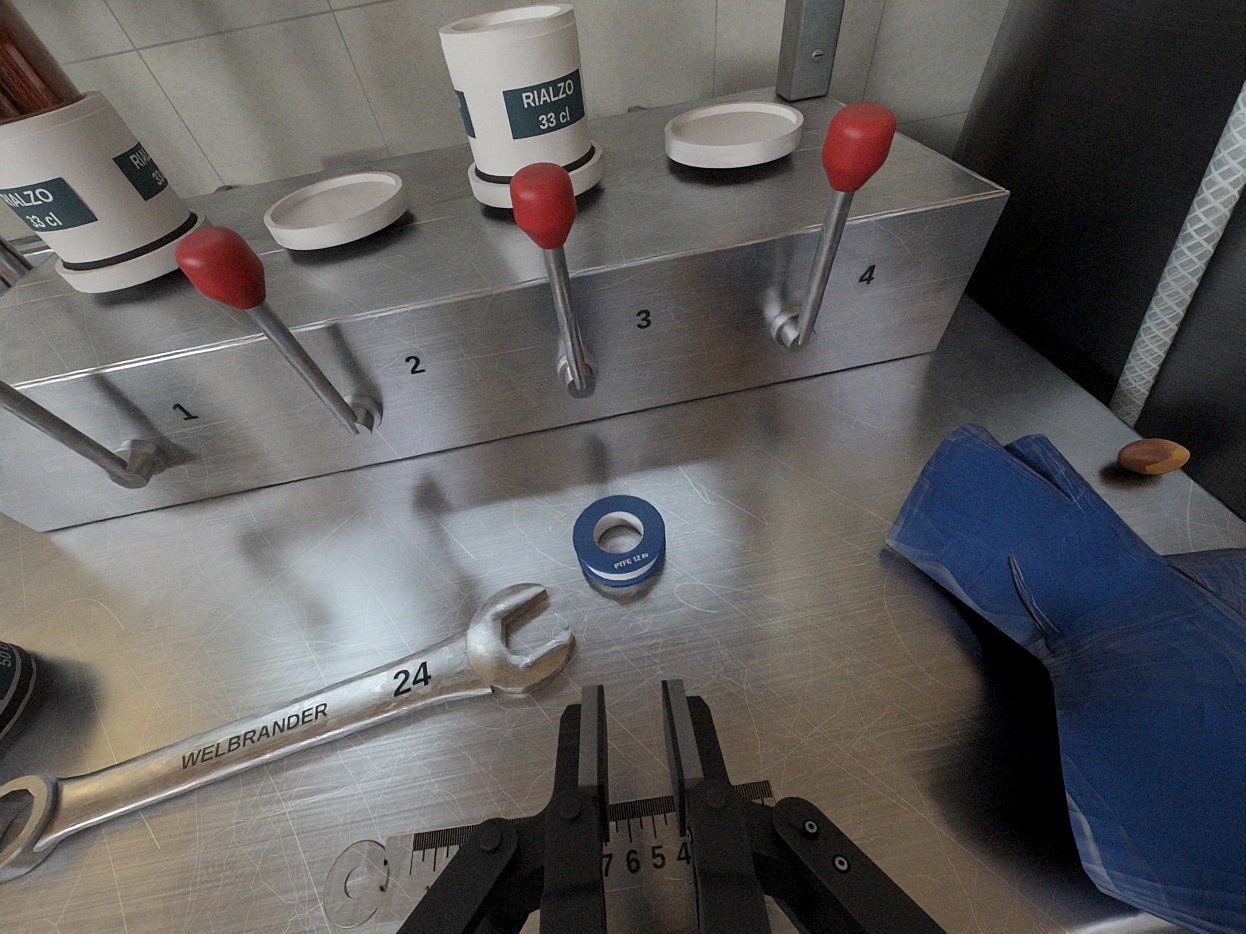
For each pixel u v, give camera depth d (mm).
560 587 268
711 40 550
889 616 237
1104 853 146
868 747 204
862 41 573
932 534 240
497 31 252
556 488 313
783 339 307
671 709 145
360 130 558
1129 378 340
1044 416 305
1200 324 314
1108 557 185
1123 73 308
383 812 209
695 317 298
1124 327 350
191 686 255
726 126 346
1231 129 252
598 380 322
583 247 284
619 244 281
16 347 288
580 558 261
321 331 264
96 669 268
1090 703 154
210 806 218
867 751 203
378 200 331
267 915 190
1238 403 318
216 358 266
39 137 256
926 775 195
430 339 279
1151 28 289
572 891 97
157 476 320
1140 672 153
